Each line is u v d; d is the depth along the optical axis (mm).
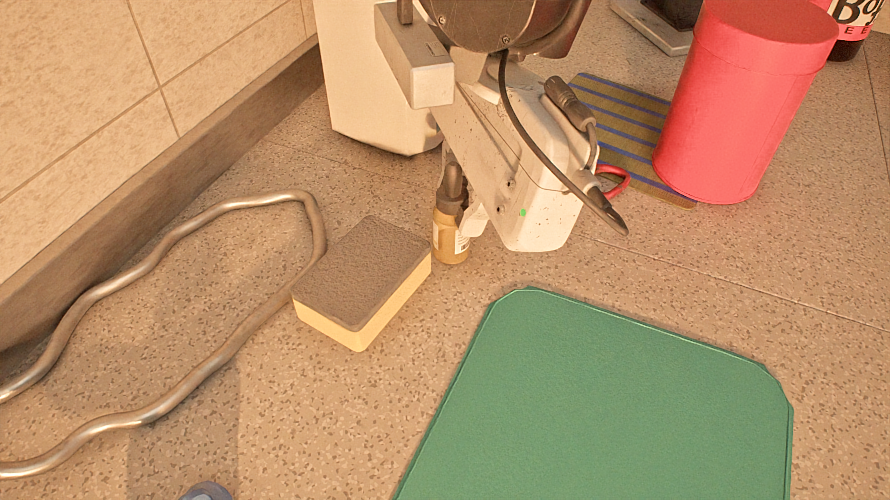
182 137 488
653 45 713
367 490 333
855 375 386
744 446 349
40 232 391
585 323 415
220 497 307
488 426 359
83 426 341
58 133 381
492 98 341
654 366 390
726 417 363
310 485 334
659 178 529
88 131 402
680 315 422
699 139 472
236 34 511
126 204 436
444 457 345
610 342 403
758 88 420
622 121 592
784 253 467
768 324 417
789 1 439
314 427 360
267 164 541
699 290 439
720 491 330
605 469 340
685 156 491
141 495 328
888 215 500
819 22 414
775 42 391
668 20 728
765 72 408
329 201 506
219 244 469
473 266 454
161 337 405
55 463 325
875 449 349
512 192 326
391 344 403
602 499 328
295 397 374
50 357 381
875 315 422
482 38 273
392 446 352
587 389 377
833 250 469
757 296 435
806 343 405
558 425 360
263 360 393
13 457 341
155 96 449
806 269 454
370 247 424
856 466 341
